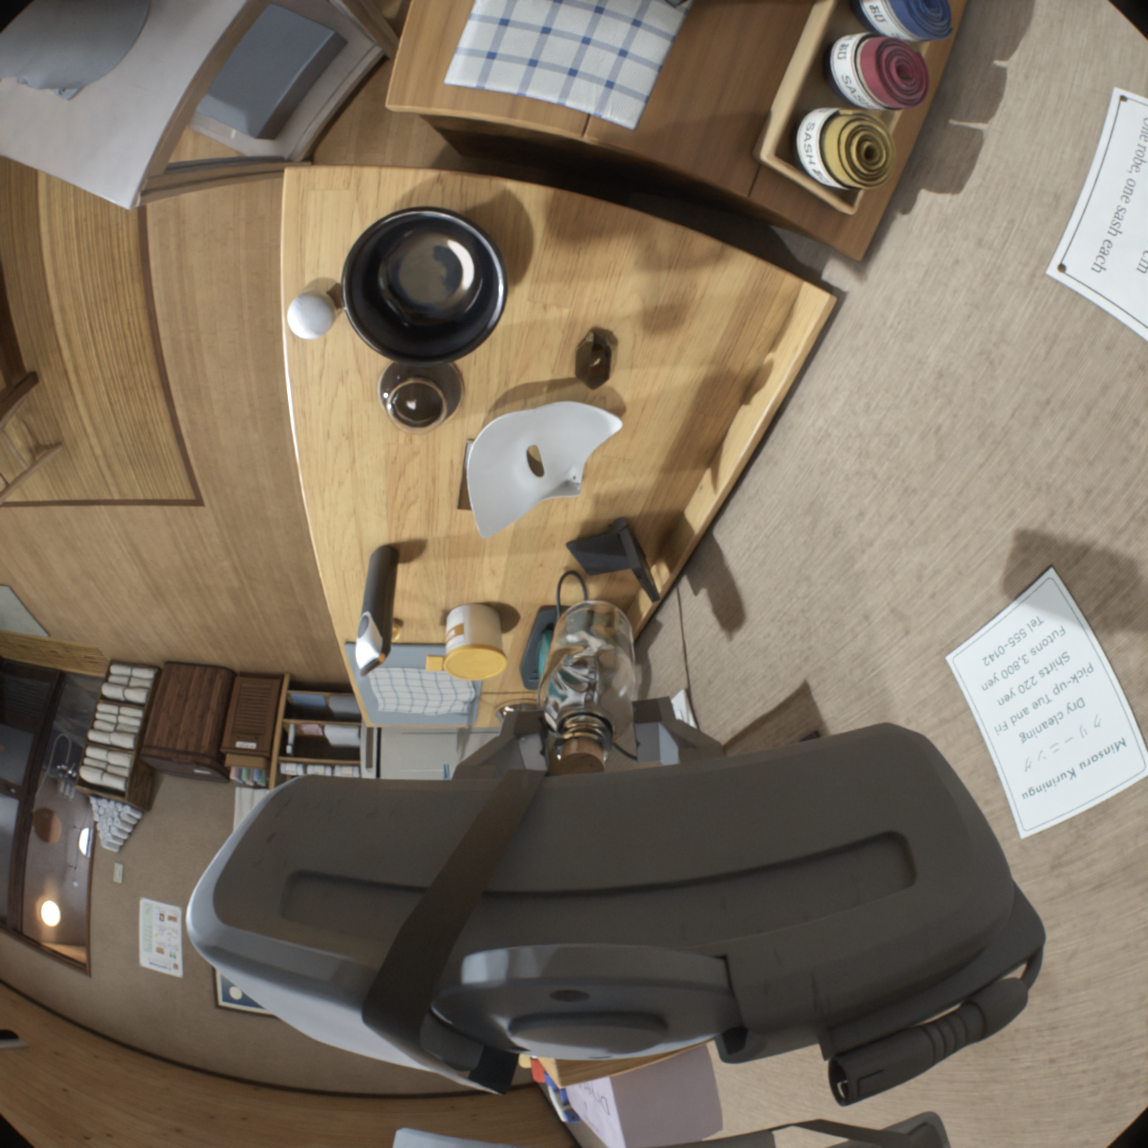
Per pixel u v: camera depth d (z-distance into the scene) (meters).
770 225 0.413
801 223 0.268
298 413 0.381
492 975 0.051
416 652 0.729
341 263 0.286
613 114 0.199
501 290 0.273
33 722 1.523
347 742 2.214
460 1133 0.836
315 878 0.082
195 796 1.841
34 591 1.313
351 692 2.535
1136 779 0.095
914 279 0.253
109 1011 0.706
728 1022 0.056
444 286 0.312
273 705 2.107
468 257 0.296
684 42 0.154
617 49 0.159
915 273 0.250
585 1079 0.133
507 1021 0.056
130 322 0.758
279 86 0.373
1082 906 0.098
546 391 0.424
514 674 0.861
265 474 1.301
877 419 0.316
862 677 0.328
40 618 1.460
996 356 0.200
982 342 0.208
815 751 0.102
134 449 1.056
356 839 0.093
